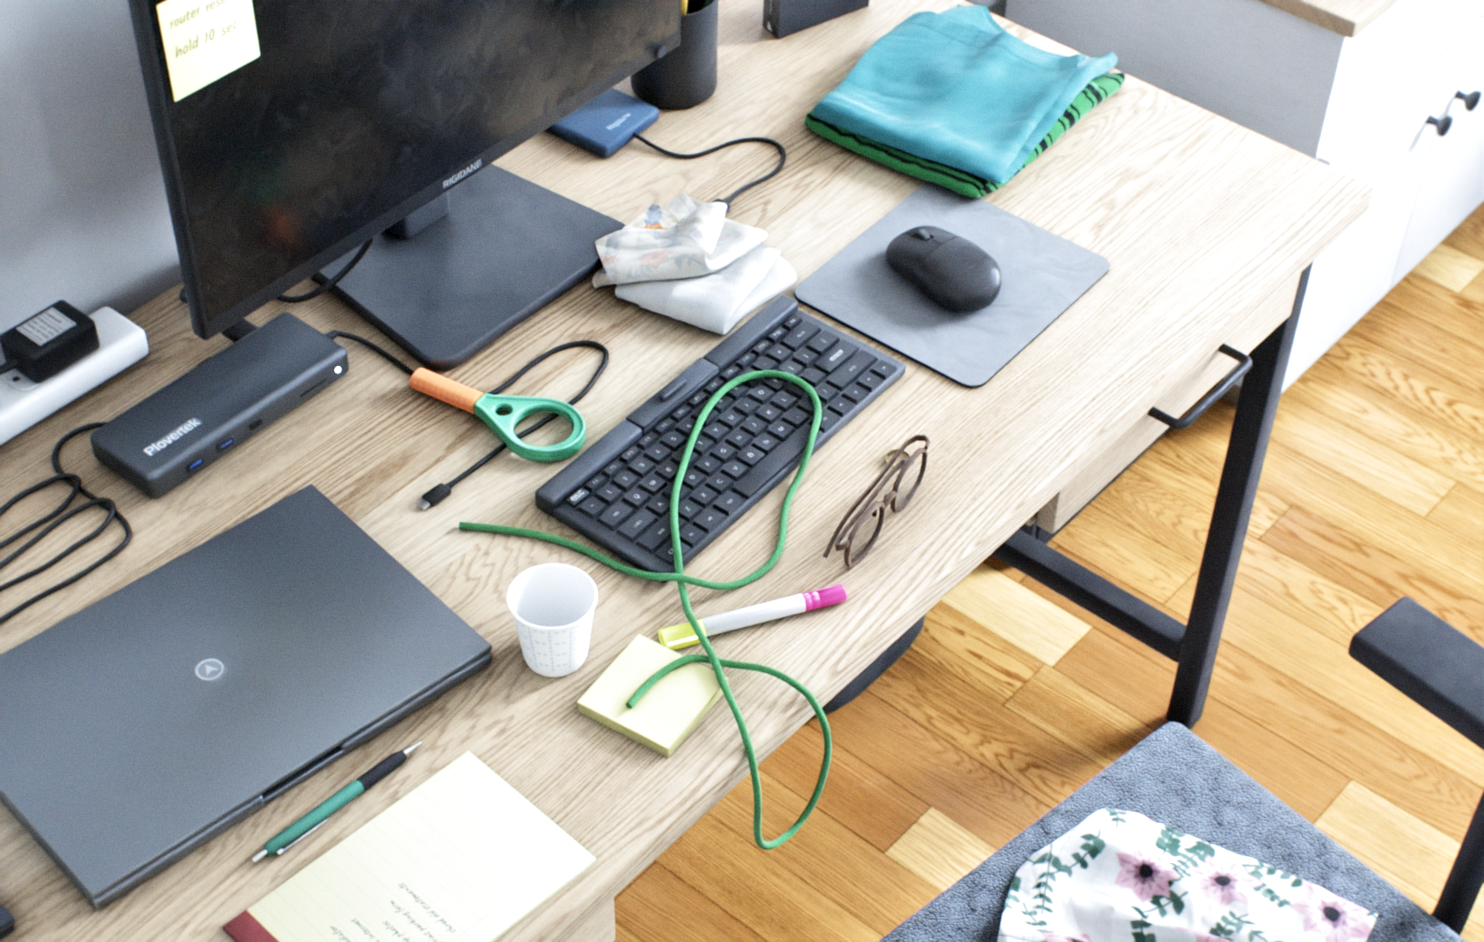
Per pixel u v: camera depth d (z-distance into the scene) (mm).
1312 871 1840
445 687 1602
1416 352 3026
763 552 1712
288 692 1579
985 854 2433
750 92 2136
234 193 1687
